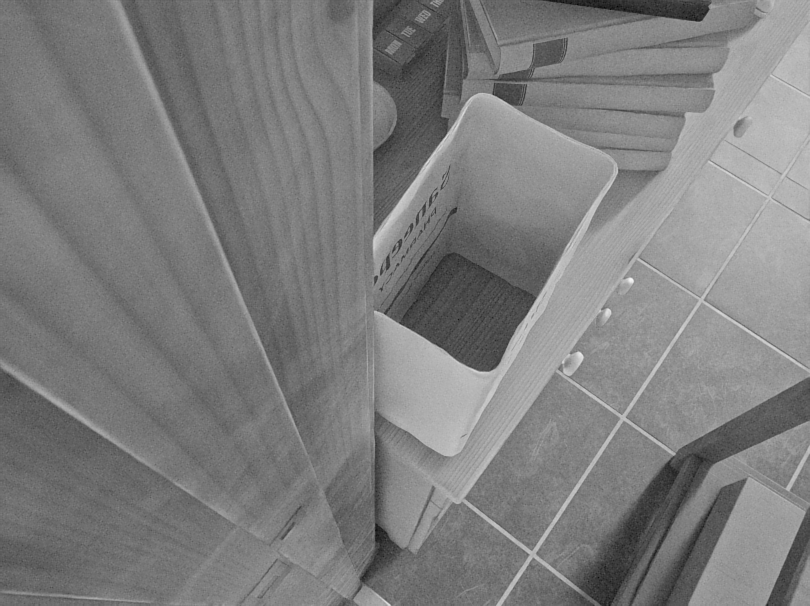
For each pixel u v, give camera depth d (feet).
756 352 5.257
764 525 3.973
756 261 5.550
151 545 0.703
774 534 3.956
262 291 0.557
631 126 2.228
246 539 1.046
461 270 2.322
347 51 0.444
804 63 6.336
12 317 0.277
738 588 3.840
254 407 0.588
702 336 5.290
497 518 4.732
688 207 5.716
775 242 5.622
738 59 2.708
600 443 4.952
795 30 2.774
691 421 5.037
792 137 6.020
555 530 4.716
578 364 2.511
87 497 0.518
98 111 0.250
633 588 4.167
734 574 3.867
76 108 0.241
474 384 1.434
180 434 0.491
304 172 0.494
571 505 4.782
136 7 0.286
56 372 0.324
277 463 0.766
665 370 5.176
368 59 0.517
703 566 3.909
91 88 0.241
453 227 2.219
